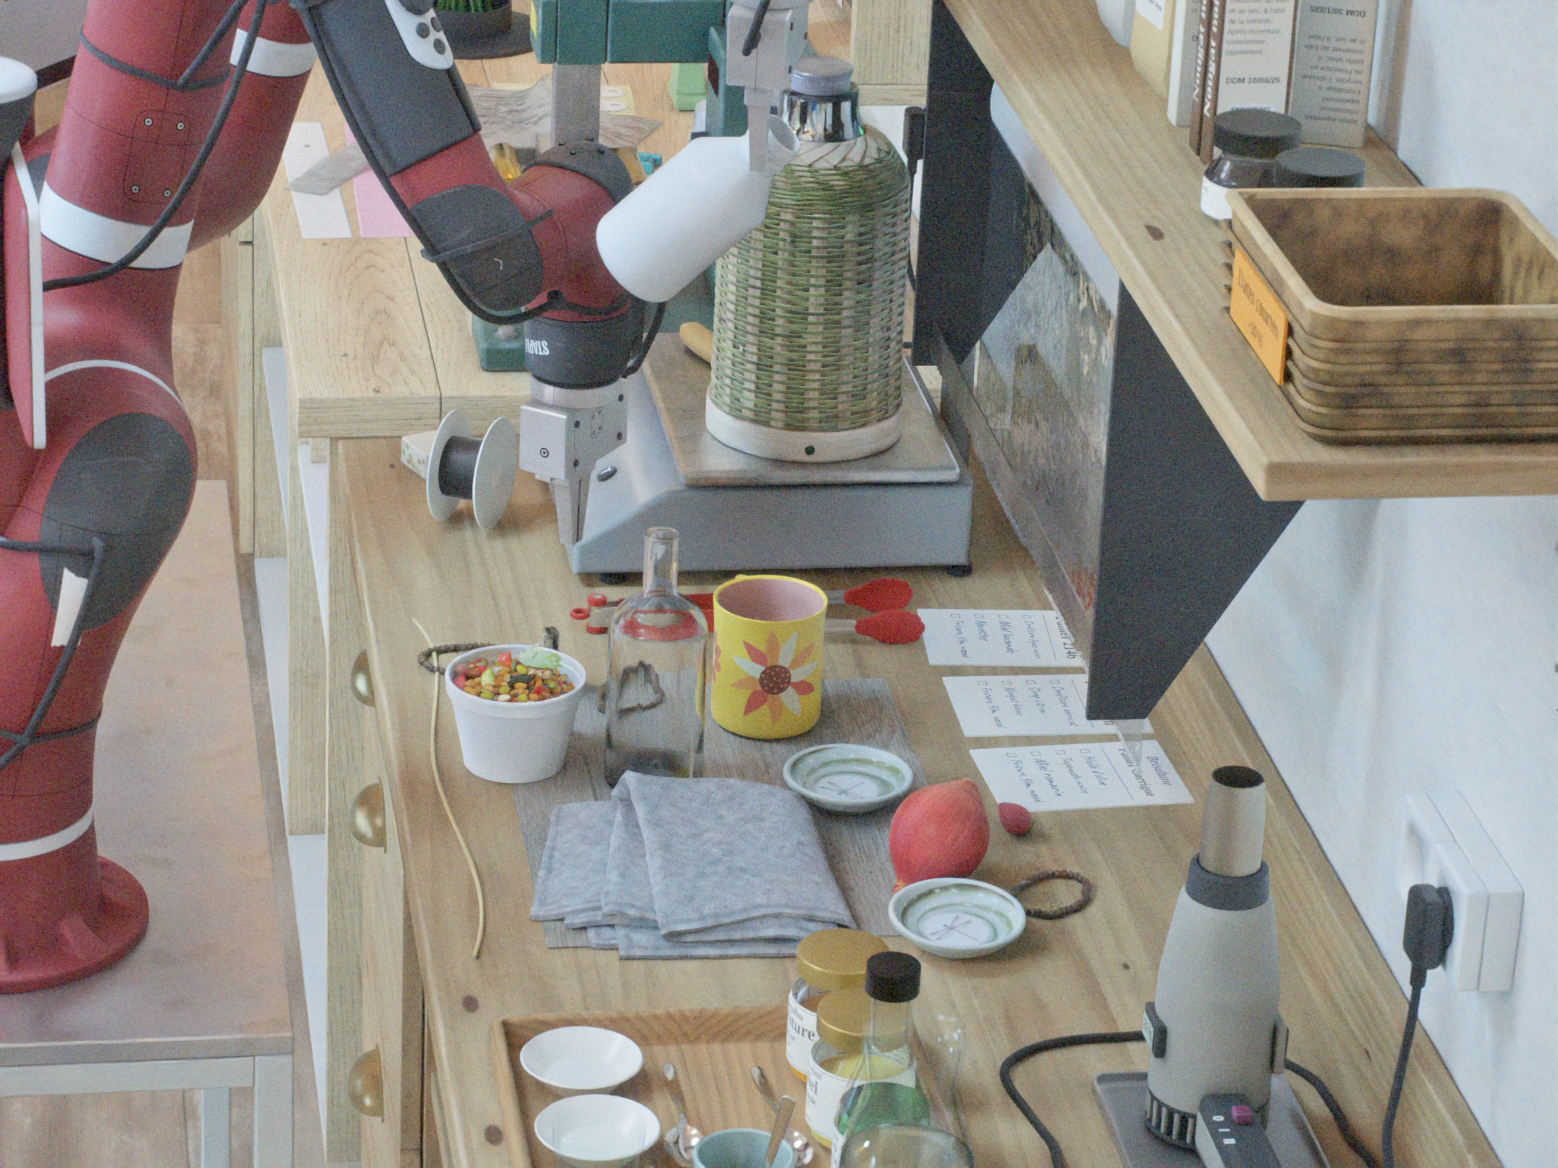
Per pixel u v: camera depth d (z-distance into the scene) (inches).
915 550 146.50
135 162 121.90
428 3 131.34
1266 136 108.51
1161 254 107.76
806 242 142.15
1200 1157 113.73
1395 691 117.00
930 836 125.62
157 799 130.78
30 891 120.60
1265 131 108.83
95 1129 182.00
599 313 136.10
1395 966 117.53
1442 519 112.72
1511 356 96.47
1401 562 116.24
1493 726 109.07
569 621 142.91
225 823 129.59
